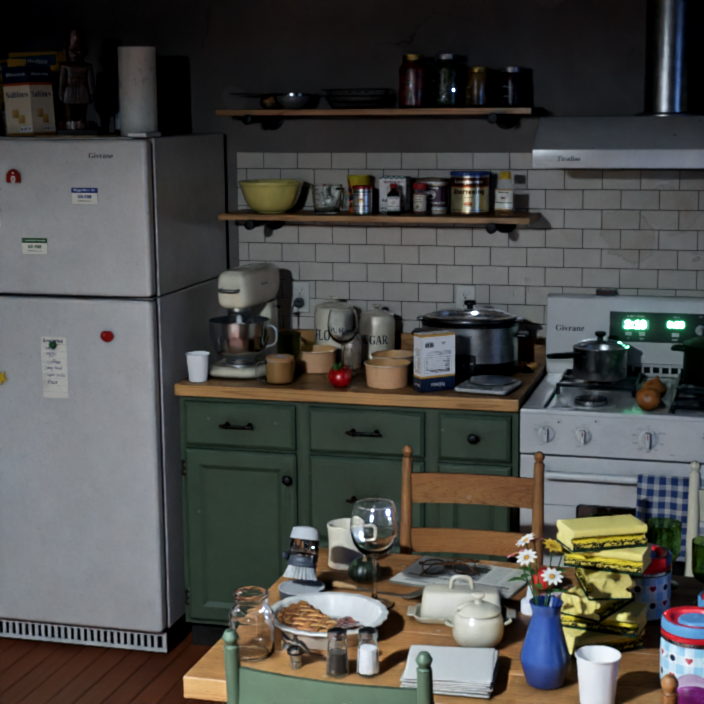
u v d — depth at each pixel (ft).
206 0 16.365
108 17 16.715
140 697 14.391
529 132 15.644
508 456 14.213
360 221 15.467
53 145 14.562
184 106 16.653
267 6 16.186
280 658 8.869
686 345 14.691
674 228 15.401
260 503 15.036
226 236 16.788
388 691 7.327
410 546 11.610
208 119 16.602
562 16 15.342
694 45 15.035
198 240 15.787
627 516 9.001
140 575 15.137
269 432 14.840
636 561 8.724
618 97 15.330
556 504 14.091
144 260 14.511
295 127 16.340
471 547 11.572
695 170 15.243
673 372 15.556
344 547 10.497
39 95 15.026
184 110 16.661
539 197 15.729
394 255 16.278
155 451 14.867
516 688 8.387
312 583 10.007
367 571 10.153
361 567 10.162
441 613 9.431
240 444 14.950
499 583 10.150
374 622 9.065
